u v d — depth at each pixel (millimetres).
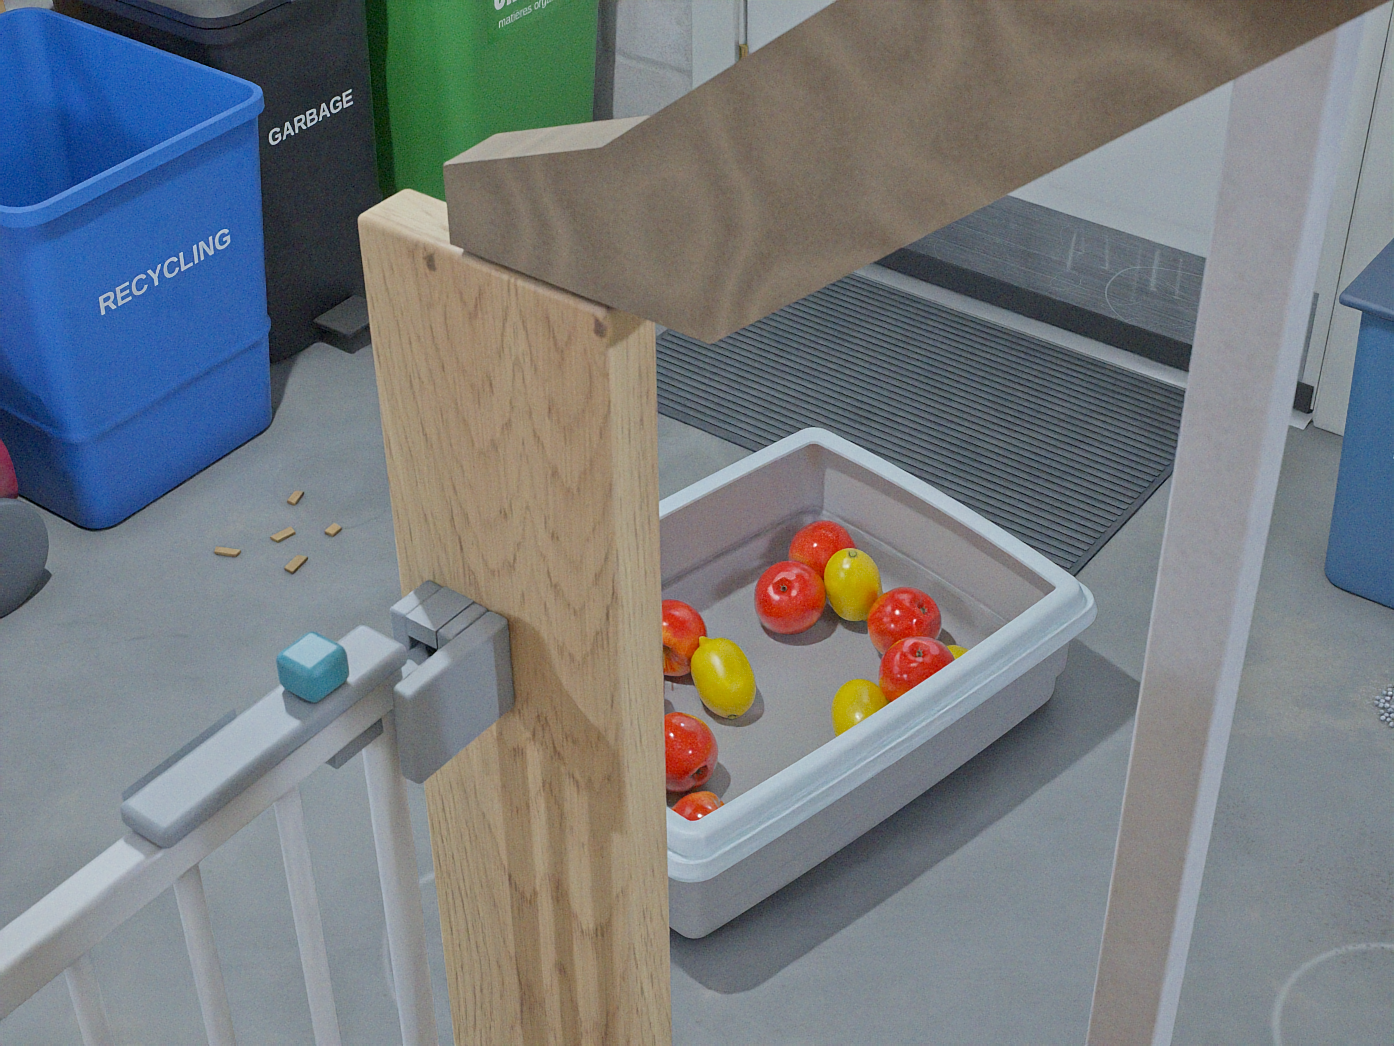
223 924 1975
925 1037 1864
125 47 2488
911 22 753
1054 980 1914
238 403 2551
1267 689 2225
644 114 3046
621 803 1102
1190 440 770
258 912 1986
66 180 2672
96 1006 963
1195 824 866
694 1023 1878
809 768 1908
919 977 1918
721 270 869
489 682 1085
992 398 2655
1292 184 694
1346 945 1945
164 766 979
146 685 2243
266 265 2643
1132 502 2481
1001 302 2822
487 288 963
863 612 2275
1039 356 2731
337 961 1938
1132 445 2572
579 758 1105
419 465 1061
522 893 1206
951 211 783
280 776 1008
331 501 2501
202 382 2483
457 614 1083
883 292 2860
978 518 2202
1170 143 2553
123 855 952
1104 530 2437
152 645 2294
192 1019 1886
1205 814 873
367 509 2488
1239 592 794
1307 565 2391
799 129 807
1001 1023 1876
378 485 2526
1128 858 896
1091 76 719
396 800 1100
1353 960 1931
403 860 1126
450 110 2755
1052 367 2710
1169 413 2625
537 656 1082
